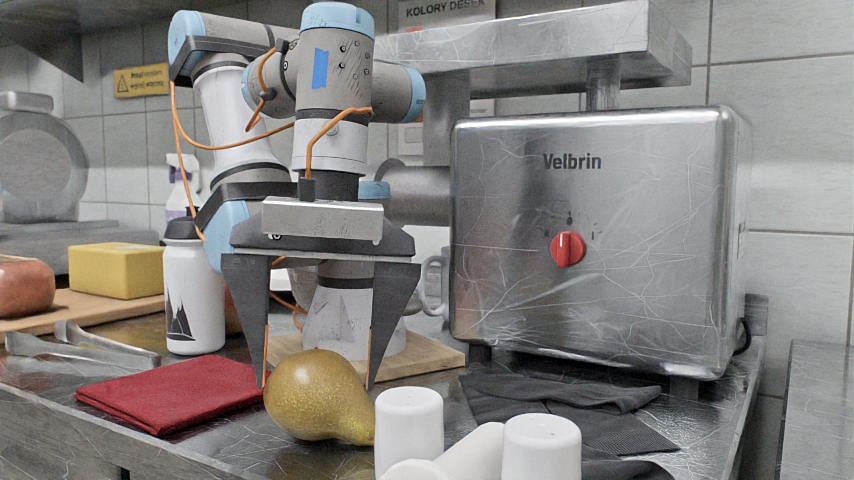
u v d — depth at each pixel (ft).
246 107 2.298
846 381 2.287
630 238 2.109
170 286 2.534
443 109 2.747
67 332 2.752
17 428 2.309
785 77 2.932
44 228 4.586
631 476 1.470
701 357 2.020
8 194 4.628
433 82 2.754
